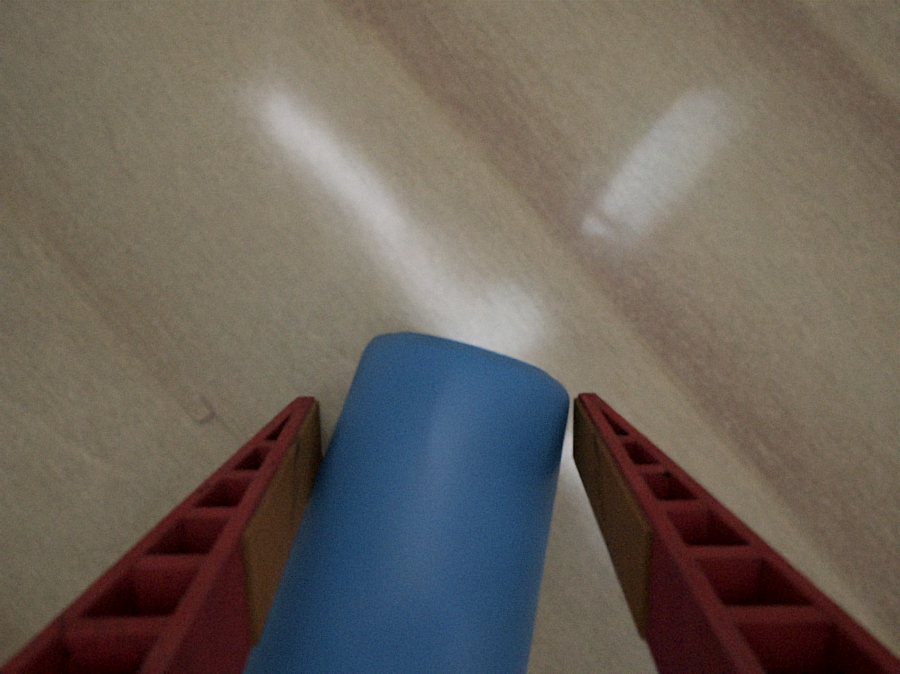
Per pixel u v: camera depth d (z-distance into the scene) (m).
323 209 0.206
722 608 0.091
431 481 0.152
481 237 0.208
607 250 0.210
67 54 0.204
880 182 0.215
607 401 0.208
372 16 0.209
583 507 0.206
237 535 0.110
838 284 0.213
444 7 0.210
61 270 0.202
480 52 0.210
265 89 0.207
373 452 0.155
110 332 0.202
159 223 0.204
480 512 0.152
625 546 0.126
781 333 0.211
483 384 0.156
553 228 0.209
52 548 0.199
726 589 0.105
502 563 0.152
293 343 0.204
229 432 0.202
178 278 0.203
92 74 0.204
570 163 0.210
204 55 0.206
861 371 0.212
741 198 0.212
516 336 0.207
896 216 0.215
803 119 0.214
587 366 0.208
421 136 0.208
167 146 0.205
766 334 0.211
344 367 0.205
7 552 0.198
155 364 0.202
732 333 0.211
